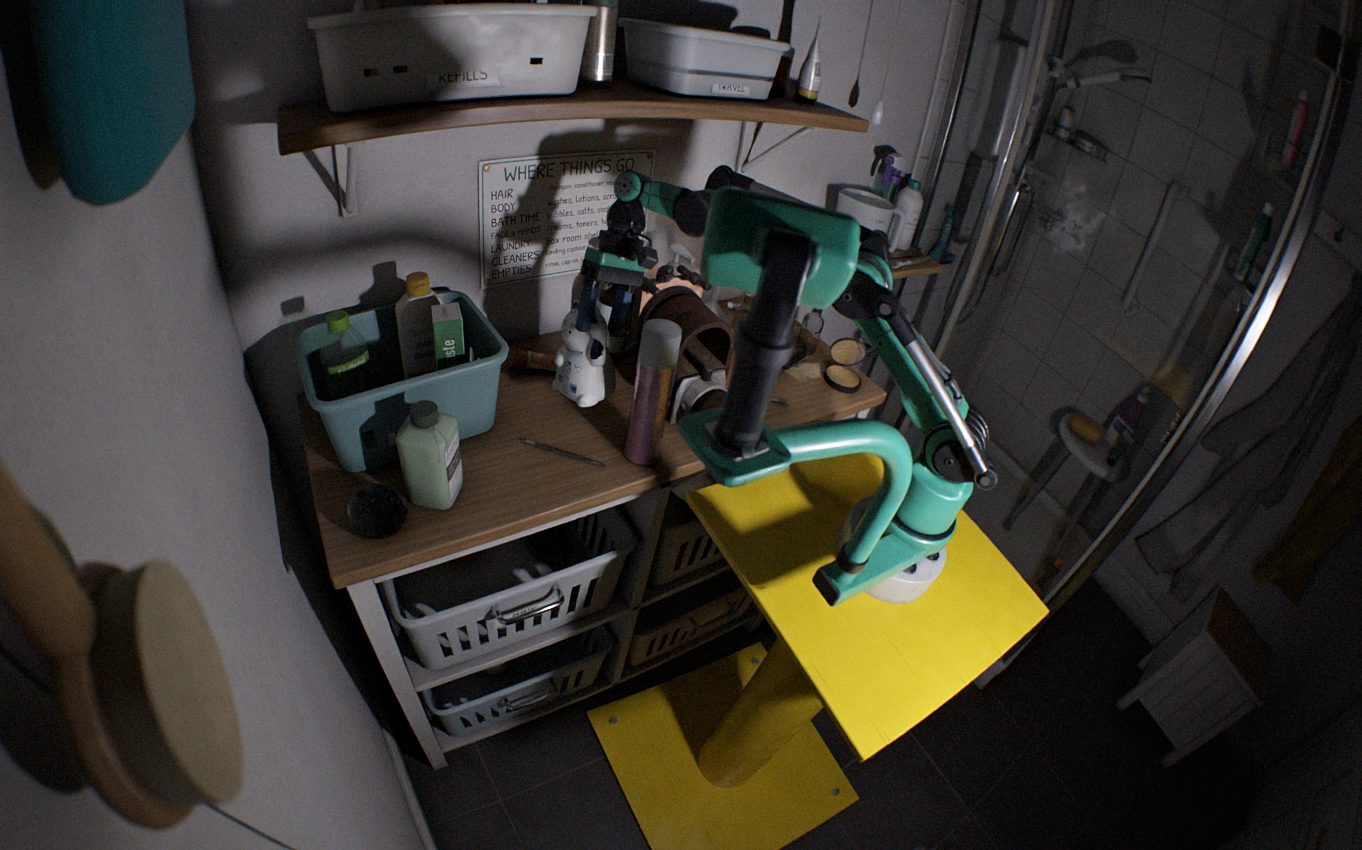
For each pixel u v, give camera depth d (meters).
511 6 0.487
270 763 0.334
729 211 0.312
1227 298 0.981
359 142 0.536
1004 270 1.112
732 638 1.500
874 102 0.999
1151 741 1.111
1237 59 0.660
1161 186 1.091
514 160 0.794
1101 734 1.173
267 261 0.720
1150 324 1.275
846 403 0.935
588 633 1.337
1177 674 1.026
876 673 0.564
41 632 0.093
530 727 1.291
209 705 0.144
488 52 0.522
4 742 0.093
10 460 0.140
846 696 0.545
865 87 0.964
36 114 0.165
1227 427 1.011
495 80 0.547
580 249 0.947
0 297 0.143
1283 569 0.823
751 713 0.949
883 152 1.102
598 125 0.815
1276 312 0.825
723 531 0.713
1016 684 1.347
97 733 0.098
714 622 1.230
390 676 0.842
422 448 0.646
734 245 0.319
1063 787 1.076
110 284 0.270
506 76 0.550
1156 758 1.062
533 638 0.997
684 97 0.663
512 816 1.123
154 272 0.369
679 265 0.841
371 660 1.384
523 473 0.772
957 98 1.033
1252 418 0.908
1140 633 1.428
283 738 0.393
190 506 0.359
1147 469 1.380
